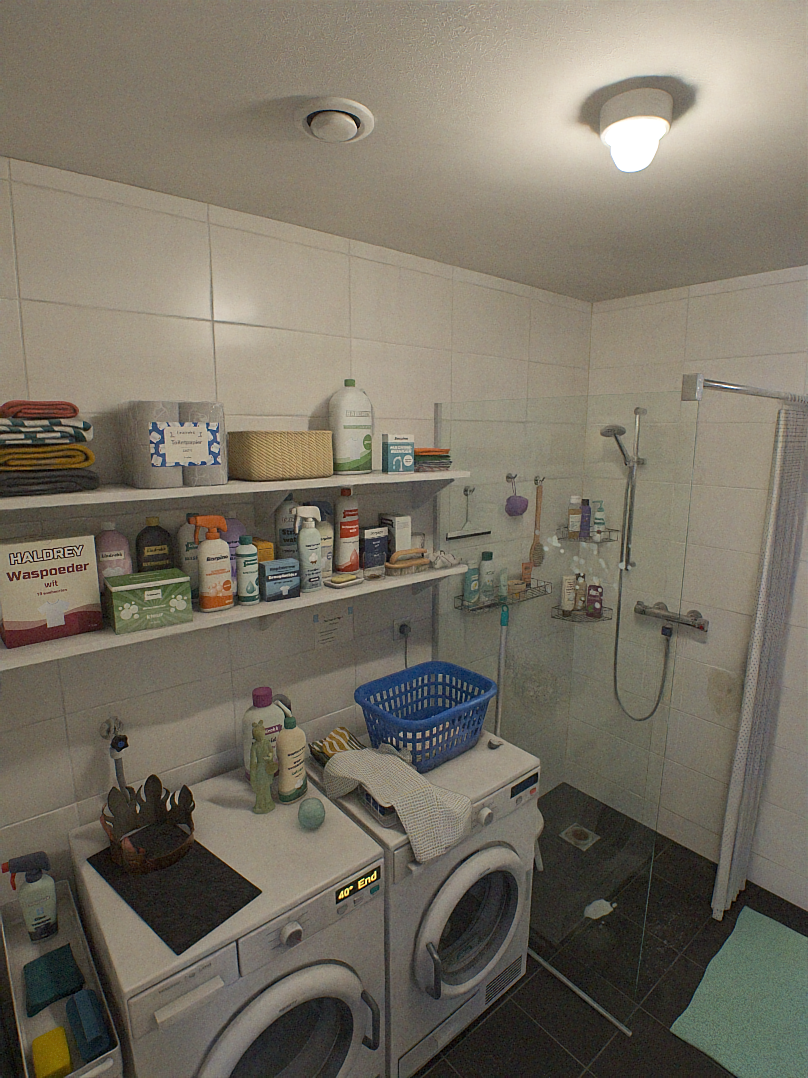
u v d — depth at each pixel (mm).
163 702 1565
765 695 2022
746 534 2181
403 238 1732
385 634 2055
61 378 1301
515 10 768
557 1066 1610
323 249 1684
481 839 1611
